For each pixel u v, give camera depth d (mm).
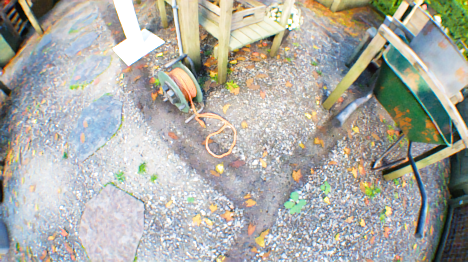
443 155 508
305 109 1138
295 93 1188
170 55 1254
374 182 950
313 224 825
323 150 1018
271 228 808
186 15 761
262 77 1215
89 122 944
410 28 964
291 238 789
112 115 984
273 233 798
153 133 967
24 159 746
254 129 1037
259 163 952
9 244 411
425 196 405
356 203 883
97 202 750
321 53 1452
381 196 907
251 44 1382
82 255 603
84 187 776
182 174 888
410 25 946
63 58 1214
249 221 813
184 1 685
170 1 1129
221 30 792
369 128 1140
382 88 688
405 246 738
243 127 1029
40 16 1841
